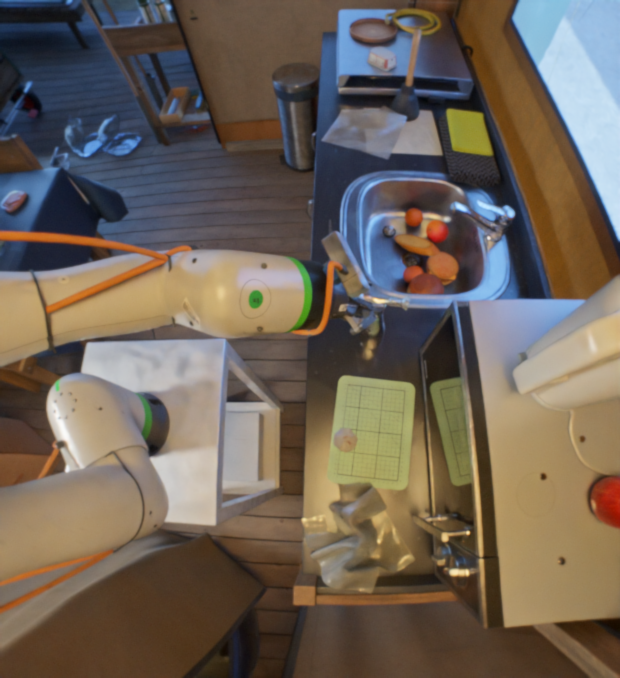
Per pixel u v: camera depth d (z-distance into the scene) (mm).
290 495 1556
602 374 343
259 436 1428
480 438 484
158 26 1620
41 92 2829
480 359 526
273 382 1750
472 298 863
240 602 1033
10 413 1696
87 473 403
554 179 861
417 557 657
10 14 2810
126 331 407
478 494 455
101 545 377
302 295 423
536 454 471
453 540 536
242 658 1098
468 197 982
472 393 508
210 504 672
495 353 529
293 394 1727
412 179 1009
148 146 2434
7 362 305
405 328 839
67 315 333
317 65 1797
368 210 1091
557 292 884
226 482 1440
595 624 408
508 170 939
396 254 1088
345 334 836
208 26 1565
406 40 1164
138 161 2375
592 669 346
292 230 2078
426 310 855
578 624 410
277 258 419
